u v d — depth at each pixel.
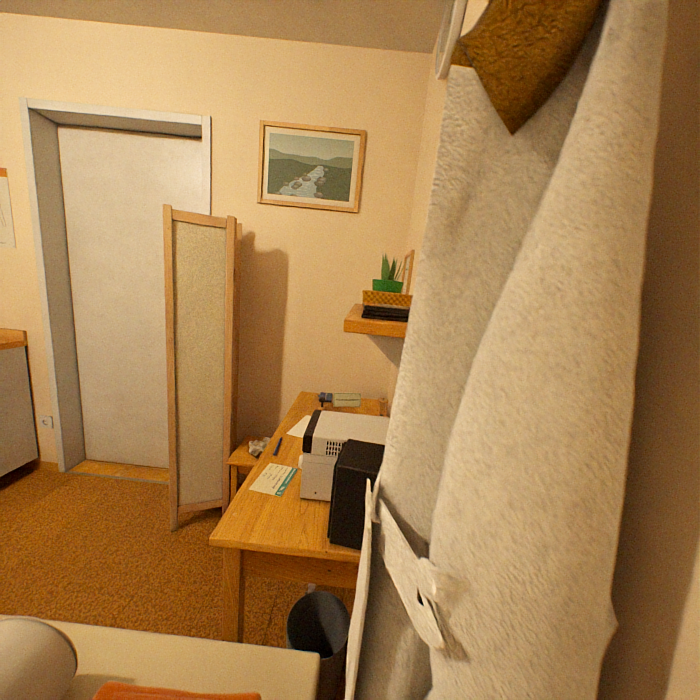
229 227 1.423
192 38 1.501
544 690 0.176
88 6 1.414
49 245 1.757
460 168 0.218
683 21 0.215
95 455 2.146
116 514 1.721
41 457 2.005
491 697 0.180
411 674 0.276
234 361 1.745
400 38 1.410
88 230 1.837
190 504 1.658
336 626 1.138
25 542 1.498
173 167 1.751
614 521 0.170
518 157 0.212
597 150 0.156
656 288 0.214
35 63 1.545
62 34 1.516
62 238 1.827
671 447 0.192
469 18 0.824
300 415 1.472
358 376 1.822
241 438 1.930
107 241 1.846
